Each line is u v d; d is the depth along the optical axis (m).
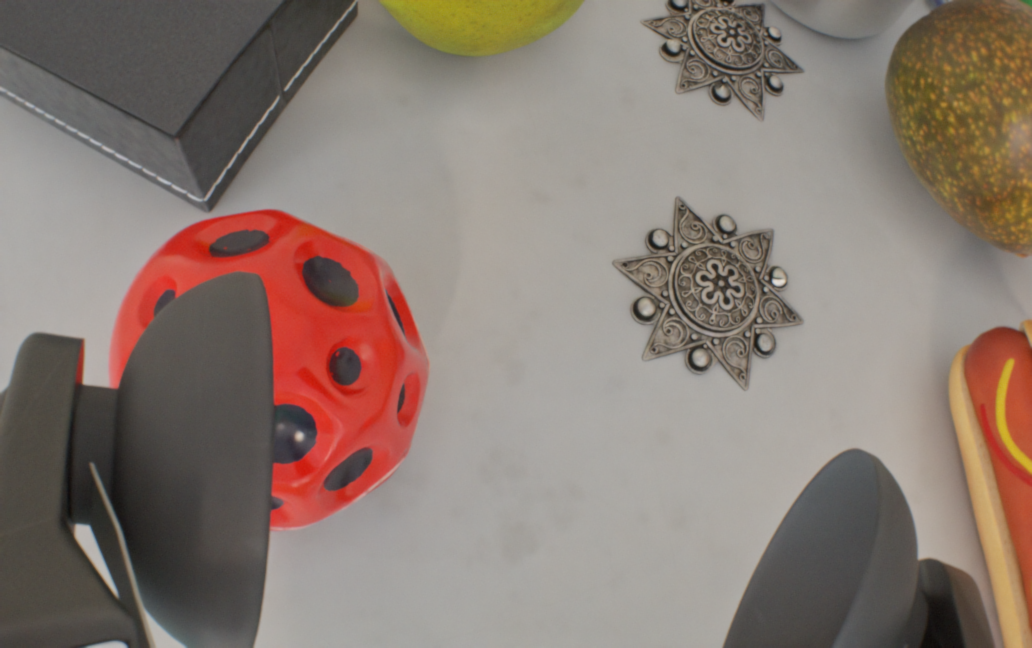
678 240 0.227
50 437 0.054
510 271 0.217
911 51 0.210
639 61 0.246
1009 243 0.218
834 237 0.238
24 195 0.200
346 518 0.191
